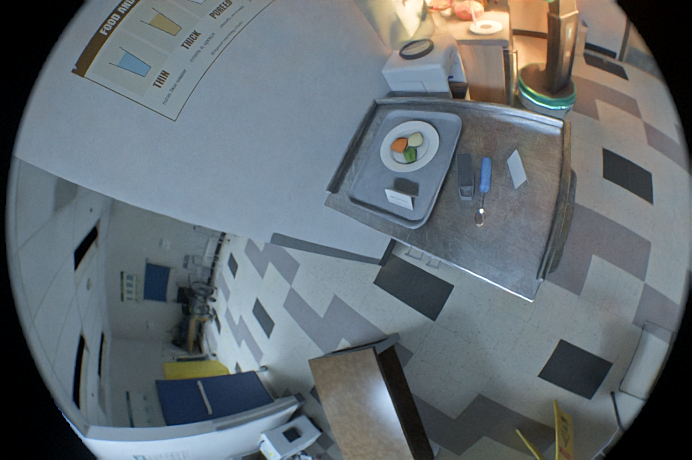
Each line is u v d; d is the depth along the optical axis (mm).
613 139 549
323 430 1383
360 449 781
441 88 713
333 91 708
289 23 450
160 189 401
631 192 443
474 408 825
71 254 682
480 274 418
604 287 535
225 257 3653
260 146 598
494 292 1053
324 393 1085
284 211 764
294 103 619
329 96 706
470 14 581
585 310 598
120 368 1567
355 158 775
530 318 847
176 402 895
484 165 446
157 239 2816
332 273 1890
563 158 314
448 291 1246
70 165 148
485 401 805
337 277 1843
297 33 490
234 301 2997
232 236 3644
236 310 2891
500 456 492
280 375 1935
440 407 964
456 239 479
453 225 493
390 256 1590
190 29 261
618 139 510
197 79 360
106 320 1769
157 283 2900
